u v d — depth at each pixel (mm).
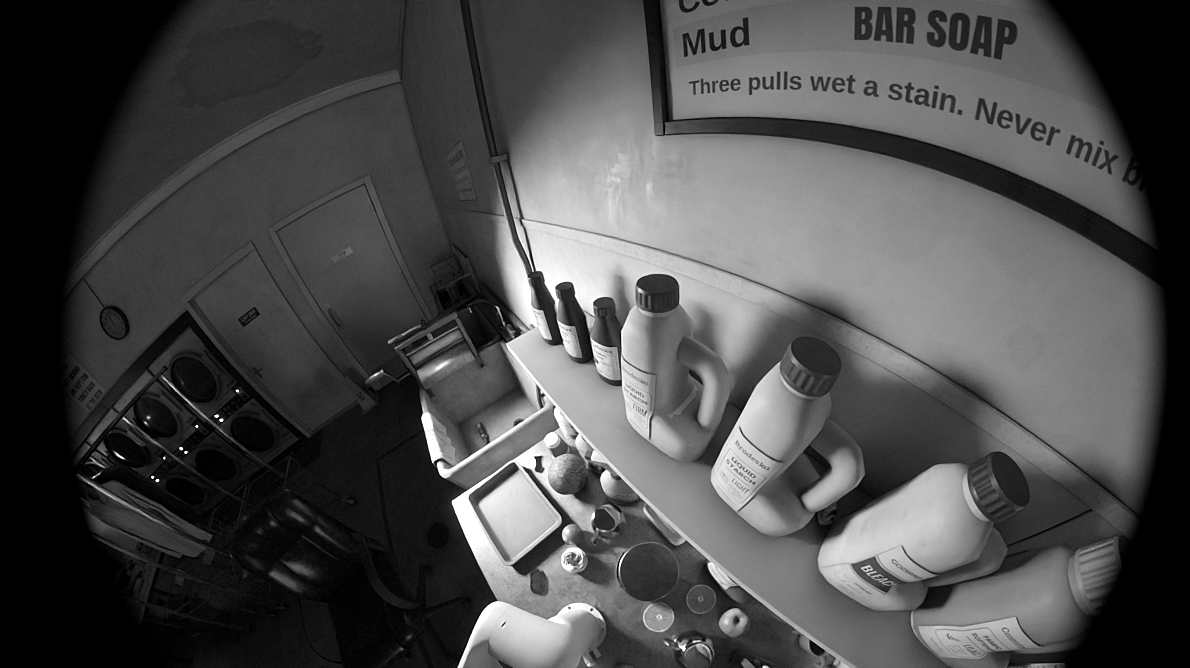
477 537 594
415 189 1873
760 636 340
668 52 169
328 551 561
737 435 205
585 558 527
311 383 1819
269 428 1425
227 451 1014
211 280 723
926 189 92
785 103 135
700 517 265
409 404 2201
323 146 1096
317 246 1432
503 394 1477
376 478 1568
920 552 79
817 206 169
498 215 777
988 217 62
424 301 2441
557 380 462
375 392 2375
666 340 244
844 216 155
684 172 253
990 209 58
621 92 240
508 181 602
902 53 52
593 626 375
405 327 2393
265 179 844
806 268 206
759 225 223
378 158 1494
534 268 756
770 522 204
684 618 412
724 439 339
